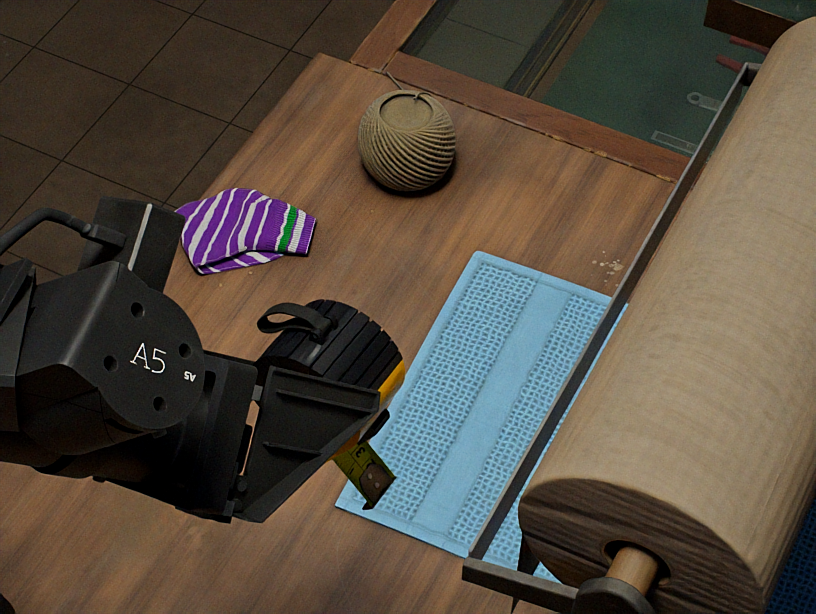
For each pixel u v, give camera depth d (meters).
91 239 0.725
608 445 0.829
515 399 1.220
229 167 1.368
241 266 1.301
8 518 1.159
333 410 0.797
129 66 2.750
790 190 0.926
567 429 0.866
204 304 1.279
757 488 0.822
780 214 0.915
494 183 1.358
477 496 1.169
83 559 1.139
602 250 1.314
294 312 0.818
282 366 0.820
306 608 1.117
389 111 1.318
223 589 1.125
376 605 1.118
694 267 0.904
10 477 1.180
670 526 0.816
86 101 2.699
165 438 0.744
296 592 1.124
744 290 0.881
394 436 1.200
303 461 0.787
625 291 1.024
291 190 1.353
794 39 1.036
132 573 1.133
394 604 1.119
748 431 0.832
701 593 0.850
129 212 0.737
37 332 0.655
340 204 1.343
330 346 0.817
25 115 2.678
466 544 1.145
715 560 0.819
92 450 0.681
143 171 2.603
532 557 0.970
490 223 1.331
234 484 0.758
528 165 1.371
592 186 1.357
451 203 1.345
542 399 1.221
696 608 0.864
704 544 0.813
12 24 2.813
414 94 1.326
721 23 1.467
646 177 1.363
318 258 1.308
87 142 2.641
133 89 2.716
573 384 0.981
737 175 0.950
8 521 1.158
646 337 0.879
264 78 2.733
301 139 1.388
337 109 1.411
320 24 2.816
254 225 1.303
